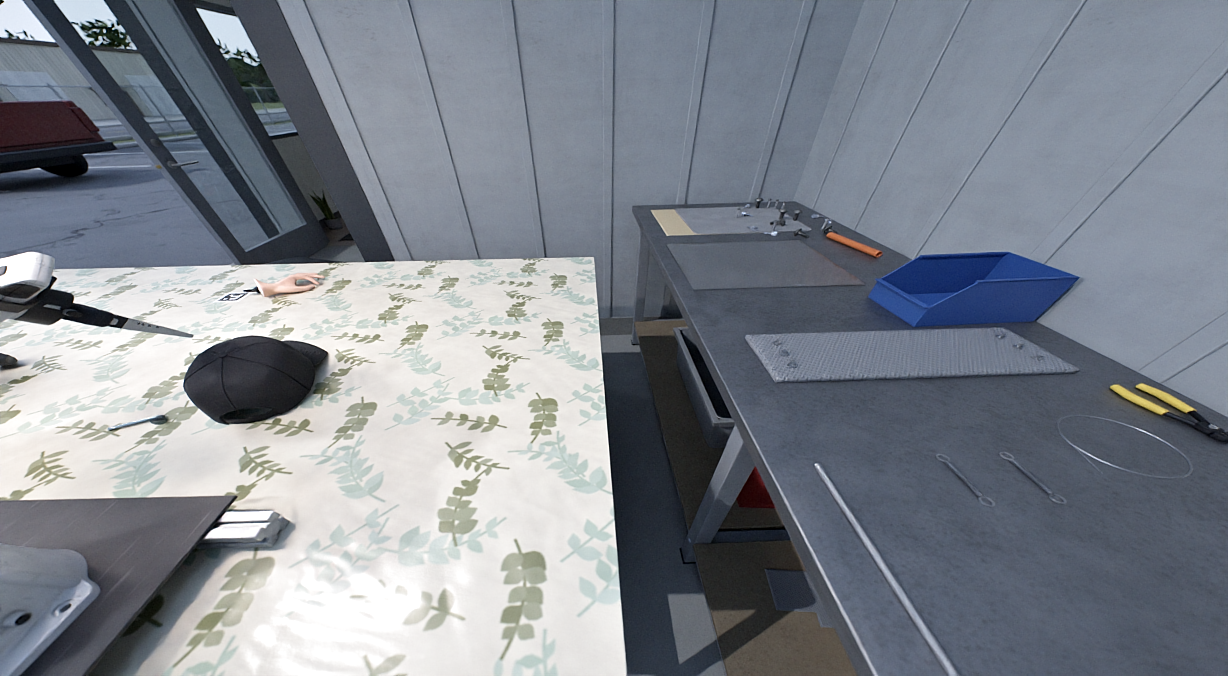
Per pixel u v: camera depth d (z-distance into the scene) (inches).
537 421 26.49
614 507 52.42
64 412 28.21
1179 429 21.57
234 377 25.40
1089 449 20.54
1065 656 13.21
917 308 30.61
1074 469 19.51
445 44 50.63
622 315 85.16
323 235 145.51
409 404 28.19
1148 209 25.35
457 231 69.69
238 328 37.98
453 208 66.59
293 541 19.69
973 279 34.76
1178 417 21.94
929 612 14.38
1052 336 29.60
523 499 21.45
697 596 43.06
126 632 16.47
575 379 30.24
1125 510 17.61
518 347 34.18
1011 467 19.68
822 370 26.01
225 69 106.21
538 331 36.38
